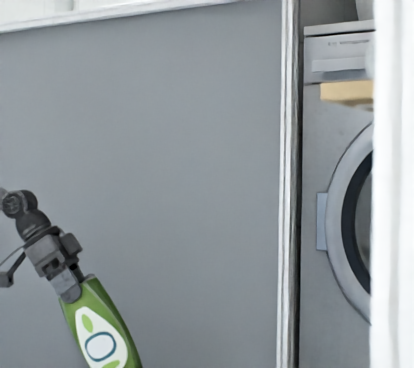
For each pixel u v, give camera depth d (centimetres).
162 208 172.1
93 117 182.6
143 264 174.1
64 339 184.7
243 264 161.6
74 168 184.9
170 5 170.4
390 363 82.4
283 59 156.4
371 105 107.0
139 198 175.2
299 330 197.6
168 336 170.2
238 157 163.1
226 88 165.1
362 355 189.0
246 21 163.3
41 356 188.1
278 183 158.3
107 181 179.9
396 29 83.4
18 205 157.8
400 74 83.0
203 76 168.0
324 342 193.9
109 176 179.7
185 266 168.6
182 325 168.5
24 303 191.4
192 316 167.3
